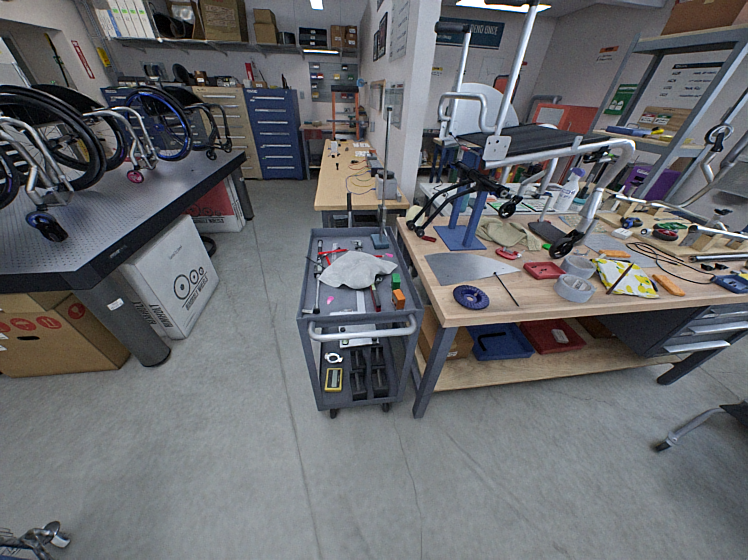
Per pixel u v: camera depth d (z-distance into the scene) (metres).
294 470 1.145
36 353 1.333
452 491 1.103
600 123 3.652
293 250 2.693
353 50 3.821
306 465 1.163
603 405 1.438
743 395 1.507
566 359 1.425
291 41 3.620
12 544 0.732
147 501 1.035
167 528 0.973
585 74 3.827
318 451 1.210
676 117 2.794
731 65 1.095
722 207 2.494
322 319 0.822
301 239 2.893
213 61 4.036
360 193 1.754
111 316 1.223
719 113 2.473
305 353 0.923
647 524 1.027
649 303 0.849
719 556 0.951
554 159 1.139
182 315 1.683
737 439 1.302
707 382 1.574
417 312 0.856
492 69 4.576
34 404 1.323
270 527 0.990
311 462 1.173
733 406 1.338
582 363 1.407
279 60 4.136
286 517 1.016
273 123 4.059
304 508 1.041
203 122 3.948
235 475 1.121
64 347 1.333
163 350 1.515
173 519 0.995
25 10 2.679
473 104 1.018
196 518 1.001
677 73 2.768
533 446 1.257
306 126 4.389
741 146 2.303
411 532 0.994
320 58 4.187
